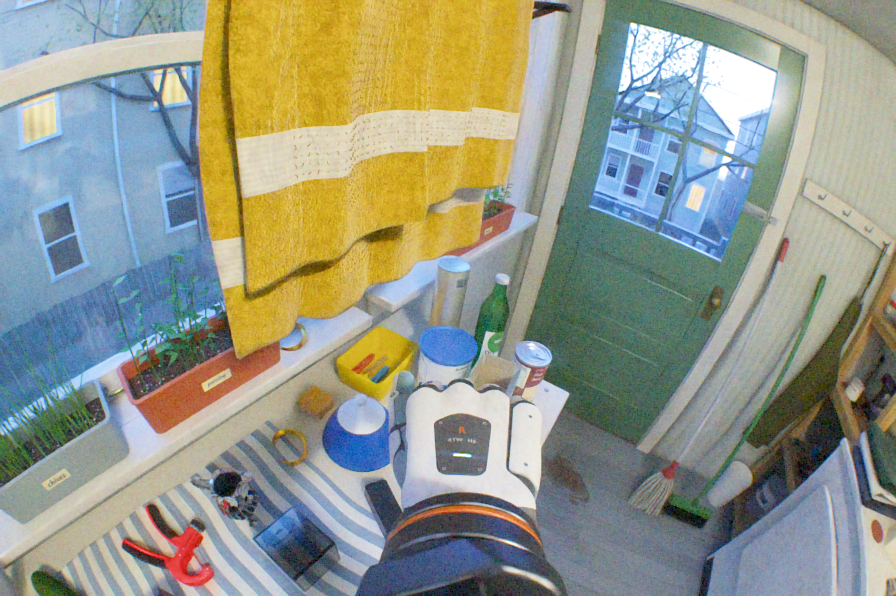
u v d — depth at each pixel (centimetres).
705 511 118.3
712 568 92.8
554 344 177.2
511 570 7.5
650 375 151.2
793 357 95.4
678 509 131.7
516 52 29.2
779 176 87.7
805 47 57.2
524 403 19.3
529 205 152.8
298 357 57.9
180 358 41.3
